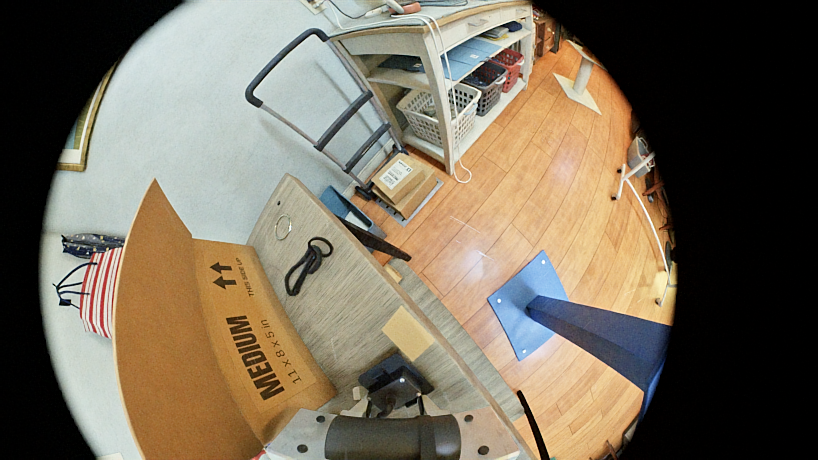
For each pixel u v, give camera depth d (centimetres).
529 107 51.3
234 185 63.7
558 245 56.7
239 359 13.6
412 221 101.1
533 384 58.1
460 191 86.7
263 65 29.6
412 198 86.3
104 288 13.9
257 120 48.1
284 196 24.3
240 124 44.8
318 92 52.1
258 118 47.7
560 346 52.1
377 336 16.6
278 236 24.4
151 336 5.2
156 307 6.7
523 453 6.9
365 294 17.3
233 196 67.3
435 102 42.0
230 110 37.5
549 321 44.0
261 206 82.9
